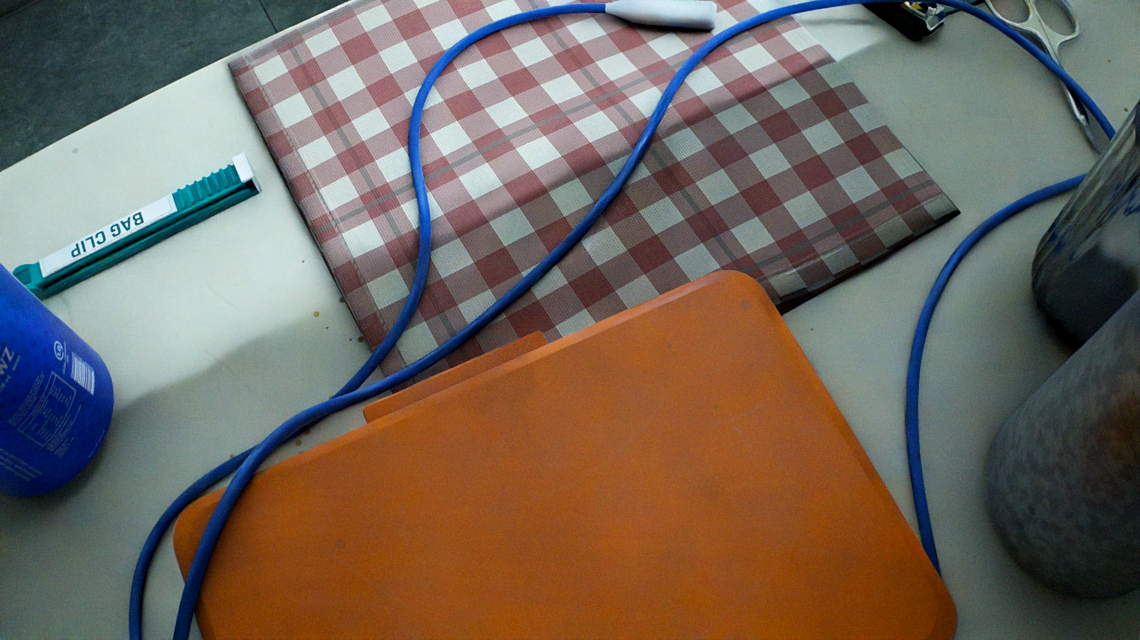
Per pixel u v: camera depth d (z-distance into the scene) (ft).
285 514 0.827
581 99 1.260
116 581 1.016
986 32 1.338
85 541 1.036
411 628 0.786
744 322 0.899
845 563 0.803
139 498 1.058
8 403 0.880
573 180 1.199
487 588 0.799
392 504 0.830
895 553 0.806
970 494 1.044
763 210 1.179
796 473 0.837
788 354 0.885
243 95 1.290
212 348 1.138
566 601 0.794
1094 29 1.346
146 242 1.188
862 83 1.294
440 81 1.274
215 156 1.261
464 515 0.826
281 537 0.818
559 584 0.800
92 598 1.007
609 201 1.176
